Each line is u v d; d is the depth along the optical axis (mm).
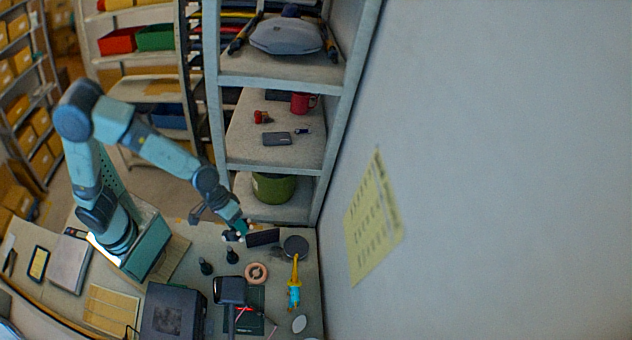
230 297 543
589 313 70
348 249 623
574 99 107
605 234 76
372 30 505
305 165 840
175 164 452
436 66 295
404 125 386
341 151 781
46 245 598
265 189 1021
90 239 539
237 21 1232
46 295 452
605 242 75
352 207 624
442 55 280
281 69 629
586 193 98
